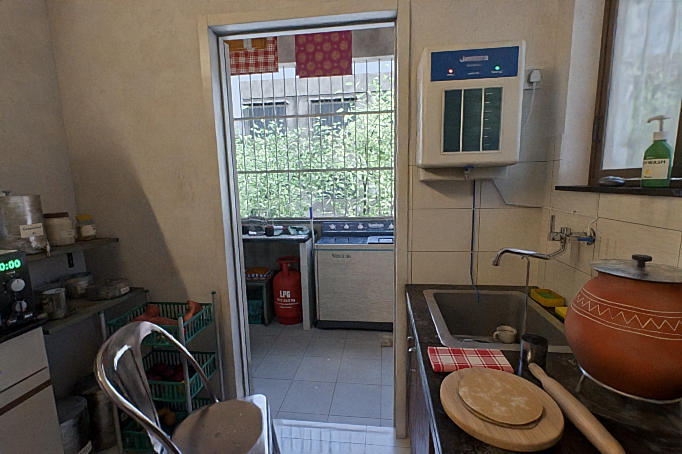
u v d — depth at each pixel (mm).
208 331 1702
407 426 1642
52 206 1563
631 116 1047
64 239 1447
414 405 1304
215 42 1513
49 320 1275
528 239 1419
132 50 1519
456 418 614
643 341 592
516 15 1297
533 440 555
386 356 2418
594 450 573
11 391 1063
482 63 1126
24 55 1442
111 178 1635
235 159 1709
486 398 654
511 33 1309
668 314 588
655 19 954
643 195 852
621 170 1080
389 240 2747
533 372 783
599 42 1173
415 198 1453
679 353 571
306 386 2084
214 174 1548
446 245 1468
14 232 1229
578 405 629
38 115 1500
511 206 1406
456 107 1159
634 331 602
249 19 1417
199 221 1610
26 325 1104
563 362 847
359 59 2925
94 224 1603
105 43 1530
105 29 1519
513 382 701
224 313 1658
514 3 1291
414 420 1306
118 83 1553
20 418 1089
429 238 1473
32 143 1474
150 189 1618
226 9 1436
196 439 1126
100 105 1582
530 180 1380
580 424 598
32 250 1277
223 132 1587
